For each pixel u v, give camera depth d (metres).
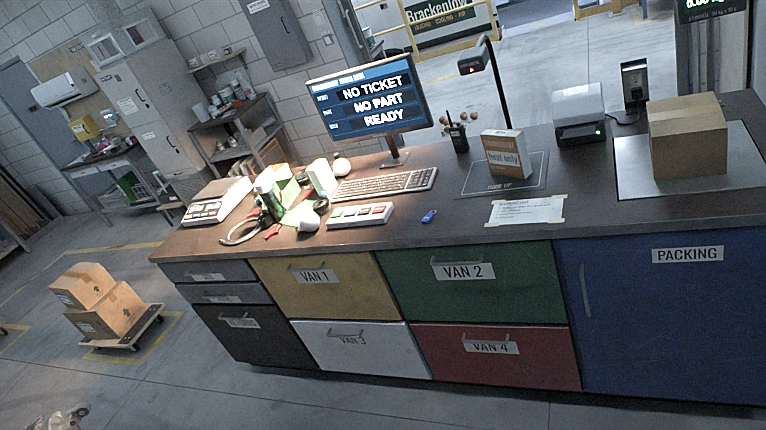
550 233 1.272
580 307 1.408
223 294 2.096
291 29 3.553
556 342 1.541
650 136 1.222
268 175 2.297
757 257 1.110
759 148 1.215
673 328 1.335
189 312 3.325
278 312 2.028
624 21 4.911
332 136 1.968
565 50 4.839
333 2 3.585
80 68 4.636
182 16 3.959
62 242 5.833
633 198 1.239
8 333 4.156
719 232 1.105
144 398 2.720
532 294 1.443
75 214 6.708
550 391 1.828
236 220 2.096
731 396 1.422
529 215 1.346
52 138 5.757
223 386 2.558
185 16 3.949
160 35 3.965
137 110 3.931
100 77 3.838
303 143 4.379
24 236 6.313
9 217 6.235
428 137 4.295
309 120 4.187
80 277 2.989
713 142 1.145
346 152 4.269
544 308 1.463
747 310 1.212
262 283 1.955
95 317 3.019
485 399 1.913
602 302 1.366
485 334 1.640
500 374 1.757
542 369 1.653
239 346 2.368
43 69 4.904
